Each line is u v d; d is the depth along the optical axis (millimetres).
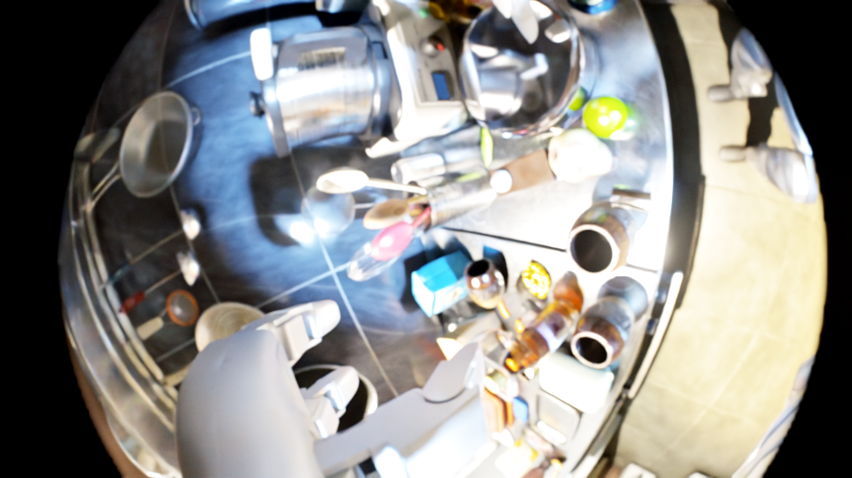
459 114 355
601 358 278
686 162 571
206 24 127
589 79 183
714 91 320
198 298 360
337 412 133
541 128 242
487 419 878
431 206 373
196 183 316
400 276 679
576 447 531
